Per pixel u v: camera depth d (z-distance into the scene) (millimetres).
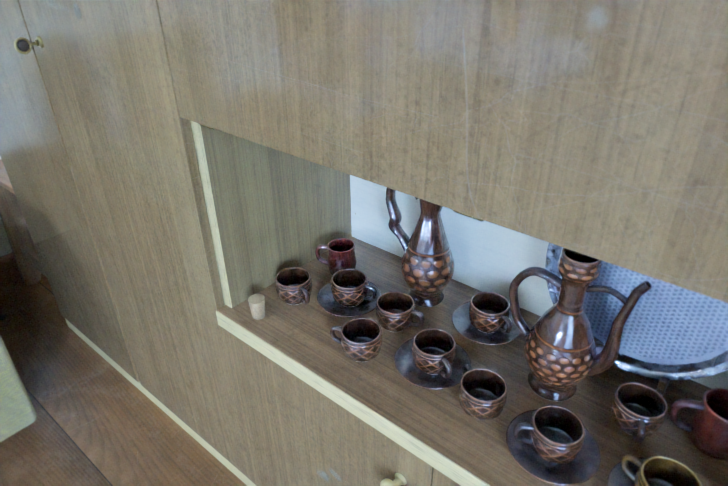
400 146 533
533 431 670
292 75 591
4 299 1882
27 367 1595
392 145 539
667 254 407
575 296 695
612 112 391
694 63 347
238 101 672
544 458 667
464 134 480
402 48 485
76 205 1212
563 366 719
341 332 831
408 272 922
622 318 678
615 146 400
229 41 637
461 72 457
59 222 1343
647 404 739
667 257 408
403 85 501
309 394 864
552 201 451
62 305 1663
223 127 716
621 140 395
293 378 877
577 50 390
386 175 561
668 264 410
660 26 351
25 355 1639
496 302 911
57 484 1264
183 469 1294
